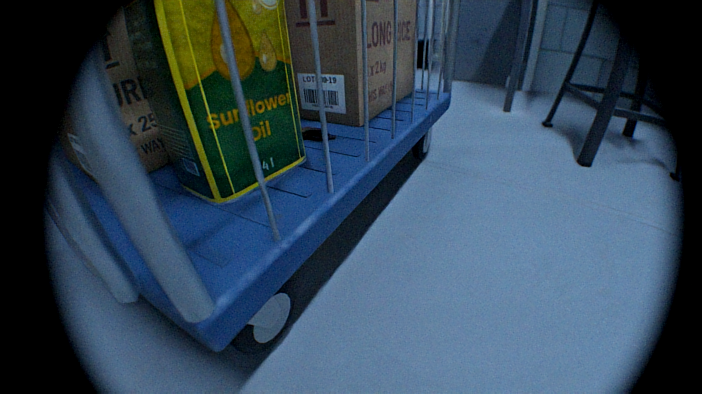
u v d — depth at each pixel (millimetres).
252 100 291
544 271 428
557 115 1101
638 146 851
